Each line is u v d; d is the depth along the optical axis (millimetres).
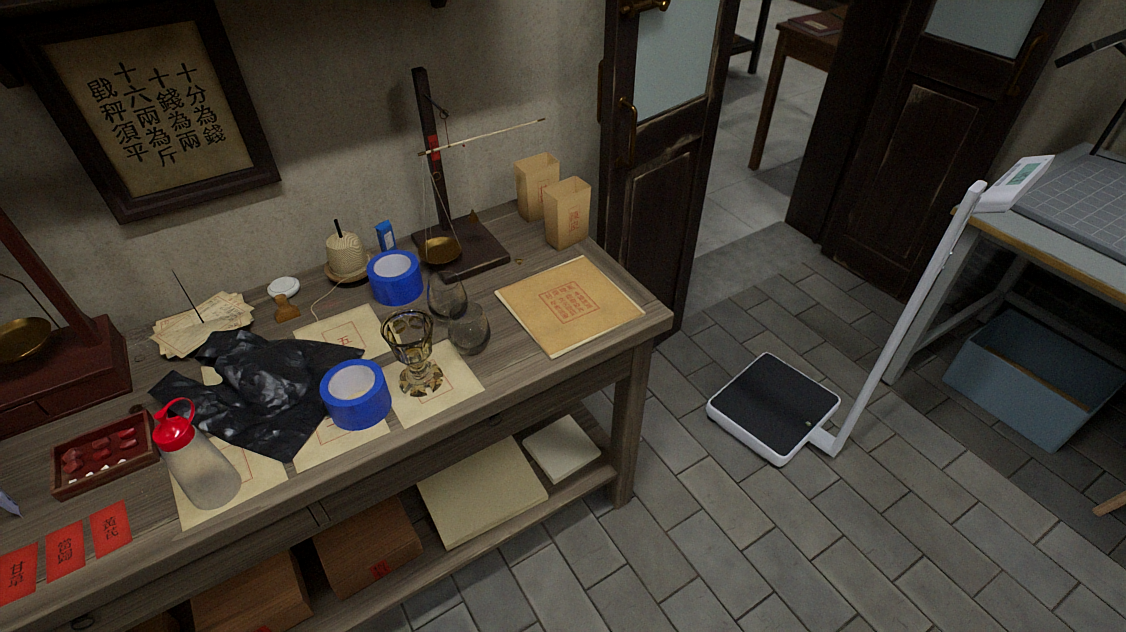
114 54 993
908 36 2084
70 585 888
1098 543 1778
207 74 1080
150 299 1271
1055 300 2264
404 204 1467
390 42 1225
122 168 1095
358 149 1322
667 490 1908
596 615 1636
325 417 1108
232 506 979
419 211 1502
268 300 1341
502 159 1544
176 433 876
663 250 2000
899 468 1963
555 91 1509
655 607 1650
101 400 1128
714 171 3319
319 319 1296
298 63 1157
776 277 2663
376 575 1485
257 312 1313
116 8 950
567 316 1287
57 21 921
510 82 1426
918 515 1844
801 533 1803
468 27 1294
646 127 1583
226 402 1122
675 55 1527
